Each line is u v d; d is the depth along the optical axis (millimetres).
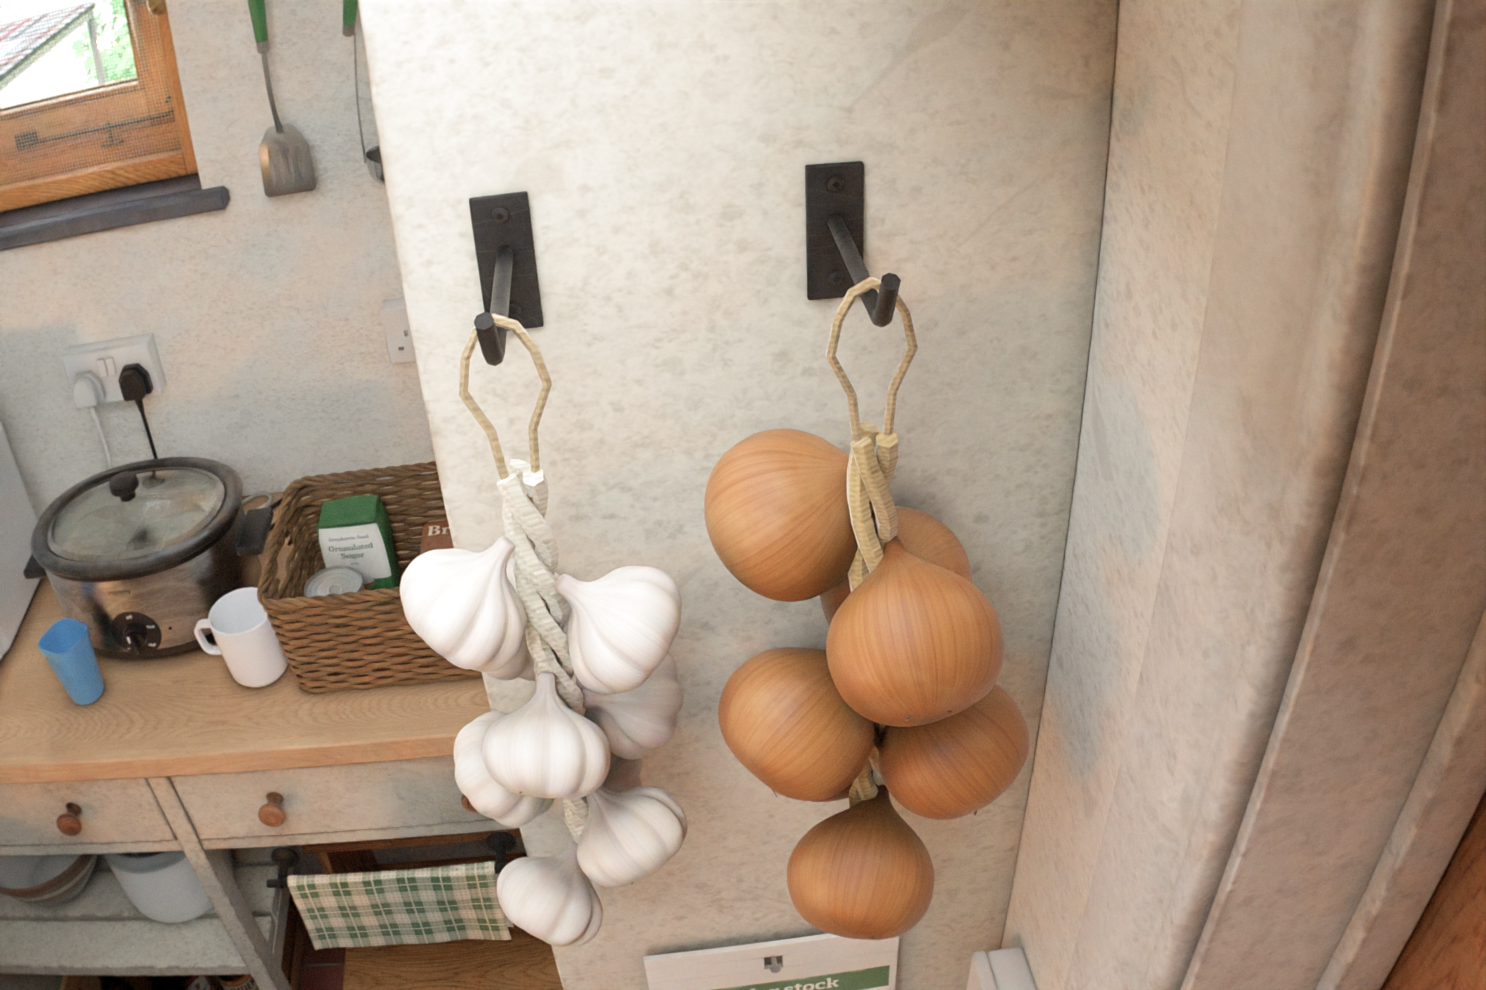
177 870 1705
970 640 478
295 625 1423
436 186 485
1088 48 488
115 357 1654
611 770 612
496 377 538
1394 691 411
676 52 469
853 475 502
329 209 1626
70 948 1709
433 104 466
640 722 557
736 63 475
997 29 480
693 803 706
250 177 1579
